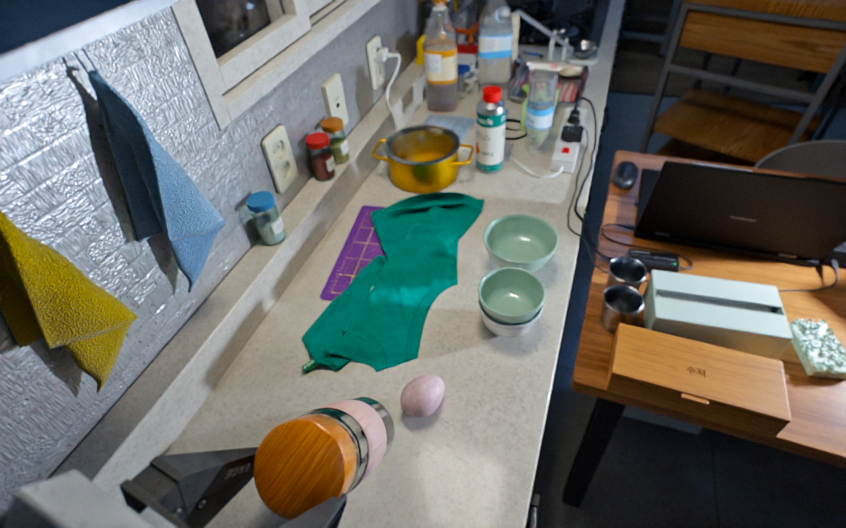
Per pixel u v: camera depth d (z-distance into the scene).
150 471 0.298
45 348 0.603
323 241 1.079
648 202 1.027
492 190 1.171
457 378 0.808
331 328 0.899
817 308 0.970
